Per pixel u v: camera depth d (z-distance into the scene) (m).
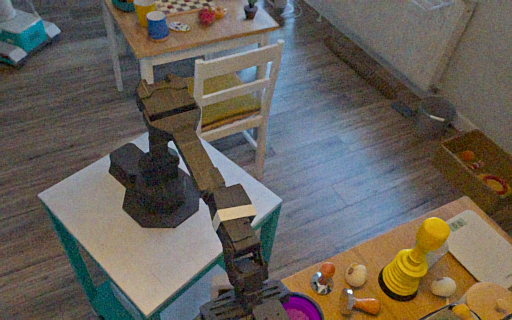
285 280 1.040
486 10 2.333
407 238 1.151
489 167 2.482
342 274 1.062
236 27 1.961
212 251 1.057
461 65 2.577
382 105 2.841
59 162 2.295
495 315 0.873
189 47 1.853
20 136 2.406
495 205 2.182
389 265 1.036
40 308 1.749
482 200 2.233
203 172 0.706
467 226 1.171
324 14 3.602
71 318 1.731
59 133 2.444
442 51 2.516
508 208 2.301
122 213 1.115
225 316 0.653
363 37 3.080
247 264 0.665
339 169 2.409
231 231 0.645
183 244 1.064
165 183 1.089
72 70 2.857
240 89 1.779
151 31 1.802
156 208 1.093
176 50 1.833
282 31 3.405
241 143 2.496
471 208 1.240
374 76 2.941
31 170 2.243
